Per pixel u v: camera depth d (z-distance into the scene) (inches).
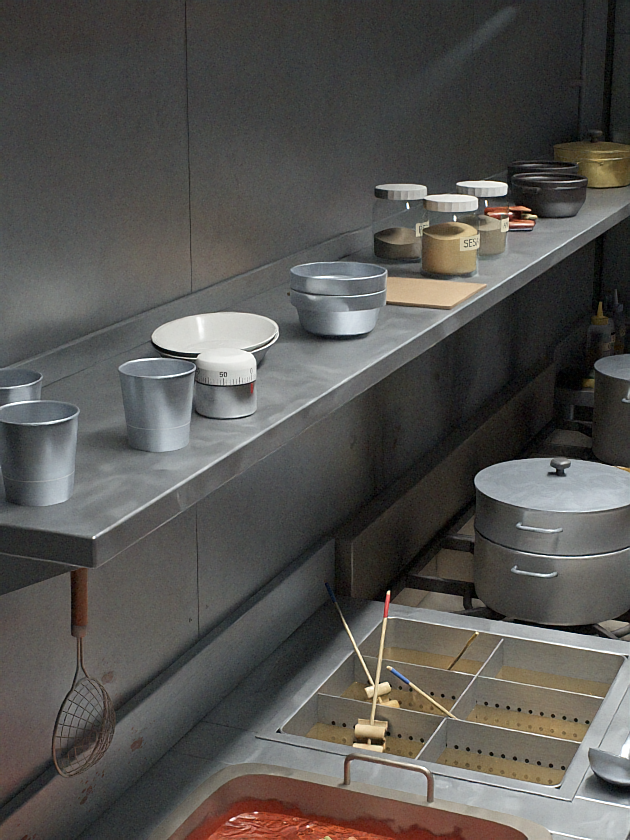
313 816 75.94
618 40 161.22
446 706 89.05
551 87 139.84
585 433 144.45
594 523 96.89
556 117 142.77
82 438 57.42
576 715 85.97
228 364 59.37
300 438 92.90
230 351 60.51
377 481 106.87
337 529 100.56
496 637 92.84
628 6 159.95
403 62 102.59
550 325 149.53
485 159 122.84
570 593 98.00
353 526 101.07
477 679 87.81
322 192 91.91
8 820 65.07
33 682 67.26
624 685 86.04
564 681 91.84
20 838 66.13
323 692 86.40
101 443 56.80
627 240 166.22
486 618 102.00
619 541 98.18
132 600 75.01
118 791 74.10
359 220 98.17
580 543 97.10
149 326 72.73
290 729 82.27
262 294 84.02
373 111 98.38
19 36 60.96
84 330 68.03
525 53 130.43
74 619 66.20
